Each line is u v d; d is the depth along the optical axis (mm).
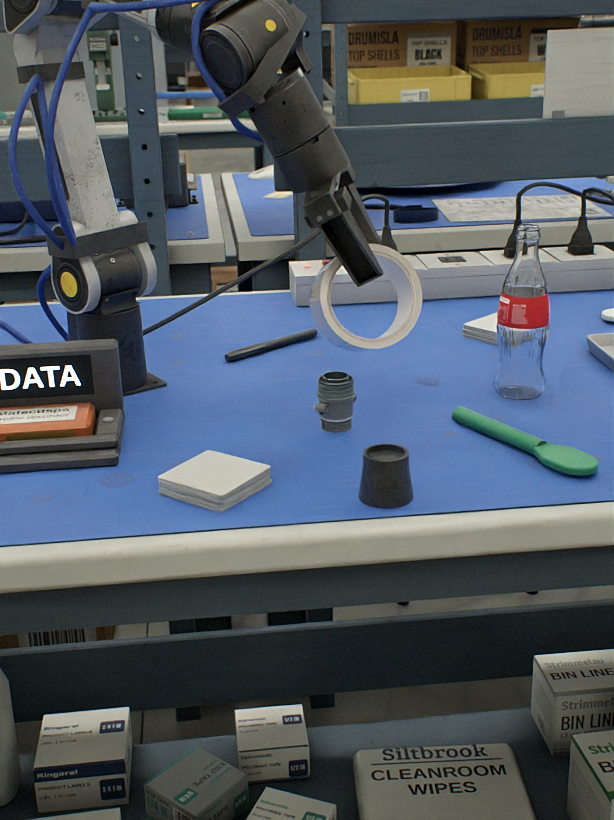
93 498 900
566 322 1346
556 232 1794
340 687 1758
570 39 1702
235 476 896
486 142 1730
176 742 1697
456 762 1569
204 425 1049
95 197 1091
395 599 904
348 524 848
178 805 1480
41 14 1012
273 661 1726
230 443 1005
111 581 826
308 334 1301
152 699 1725
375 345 953
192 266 1776
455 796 1503
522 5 1663
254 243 1744
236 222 1894
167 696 1726
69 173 1073
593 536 860
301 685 1748
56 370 1019
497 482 909
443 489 899
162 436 1025
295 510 869
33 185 1674
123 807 1564
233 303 1473
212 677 1724
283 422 1051
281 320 1388
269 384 1157
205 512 870
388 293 1450
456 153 1731
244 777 1529
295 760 1592
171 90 15275
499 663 1776
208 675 1722
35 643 2133
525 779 1598
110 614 879
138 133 1606
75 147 1076
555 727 1621
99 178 1096
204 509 875
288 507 875
